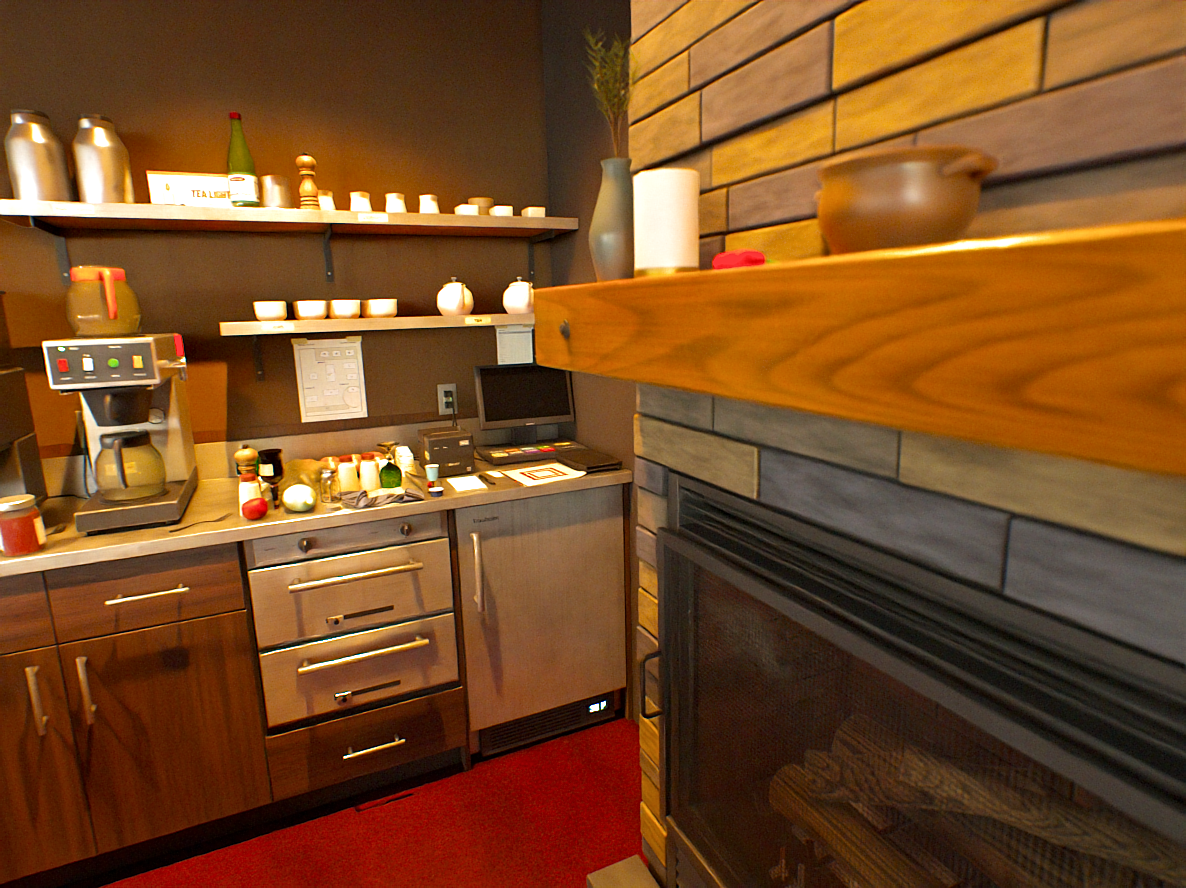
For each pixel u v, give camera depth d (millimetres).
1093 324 336
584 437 2461
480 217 2167
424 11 2247
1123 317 323
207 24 2003
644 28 1015
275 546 1732
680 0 925
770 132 788
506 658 2082
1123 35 463
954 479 612
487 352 2528
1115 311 326
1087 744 538
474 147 2387
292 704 1809
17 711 1550
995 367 384
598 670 2235
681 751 1104
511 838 1818
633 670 2290
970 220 502
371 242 2293
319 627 1806
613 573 2199
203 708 1719
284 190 1997
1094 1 477
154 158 2001
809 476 788
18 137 1718
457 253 2422
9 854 1589
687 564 1072
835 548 769
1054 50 503
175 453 1886
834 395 498
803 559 893
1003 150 539
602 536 2158
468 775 2070
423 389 2448
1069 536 523
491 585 2021
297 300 2225
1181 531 459
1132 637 490
